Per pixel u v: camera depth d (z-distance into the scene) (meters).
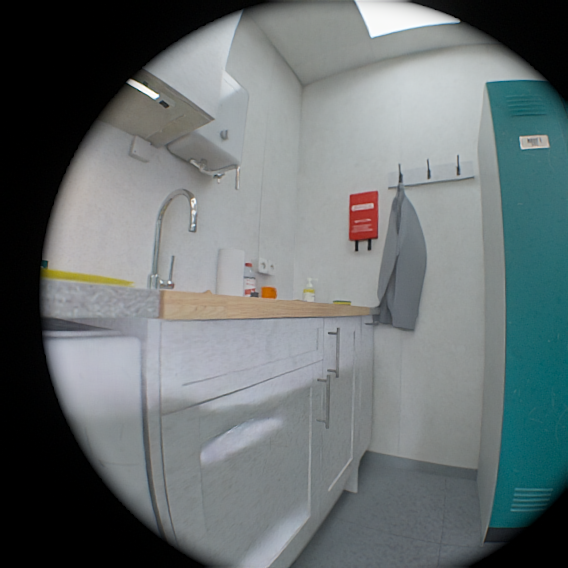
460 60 1.397
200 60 0.665
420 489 1.207
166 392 0.367
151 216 0.874
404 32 1.362
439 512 1.032
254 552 0.526
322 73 1.732
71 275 0.247
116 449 0.281
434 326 1.390
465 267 1.347
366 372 1.337
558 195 0.781
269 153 1.507
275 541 0.605
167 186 0.926
